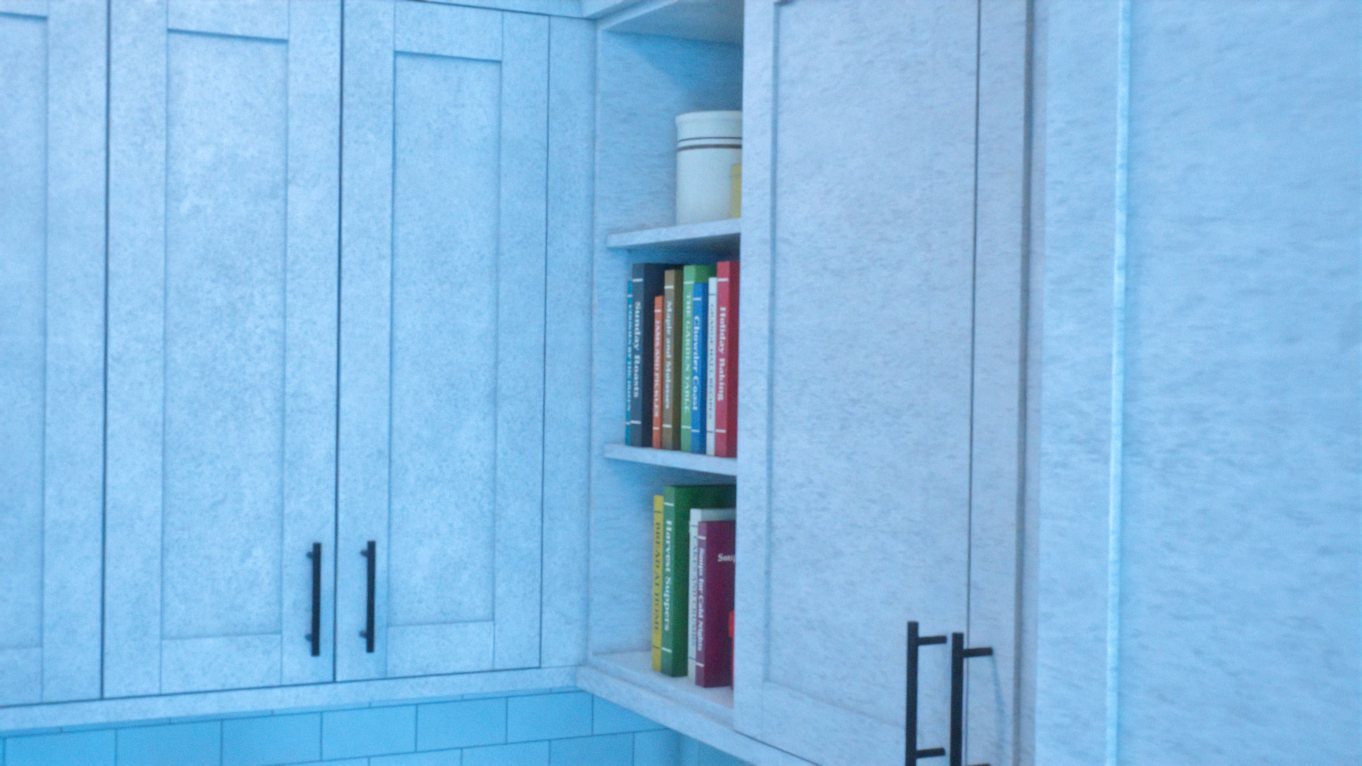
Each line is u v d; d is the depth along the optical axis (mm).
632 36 2551
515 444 2503
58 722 2234
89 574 2245
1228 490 1008
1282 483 972
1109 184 1088
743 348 2104
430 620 2460
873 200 1869
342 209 2383
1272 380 978
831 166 1945
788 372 2025
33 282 2215
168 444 2294
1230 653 1006
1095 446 1098
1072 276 1118
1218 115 1017
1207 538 1022
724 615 2308
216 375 2320
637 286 2477
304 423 2366
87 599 2245
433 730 2815
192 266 2303
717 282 2266
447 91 2455
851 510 1904
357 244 2393
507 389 2496
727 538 2308
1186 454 1038
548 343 2525
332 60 2373
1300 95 962
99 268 2243
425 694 2453
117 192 2251
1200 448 1028
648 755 2989
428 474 2454
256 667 2344
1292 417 965
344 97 2381
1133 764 1077
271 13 2335
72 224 2227
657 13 2400
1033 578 1626
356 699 2408
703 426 2319
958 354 1718
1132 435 1079
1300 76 962
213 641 2317
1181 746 1040
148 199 2268
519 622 2512
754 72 2085
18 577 2214
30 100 2209
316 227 2367
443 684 2464
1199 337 1029
